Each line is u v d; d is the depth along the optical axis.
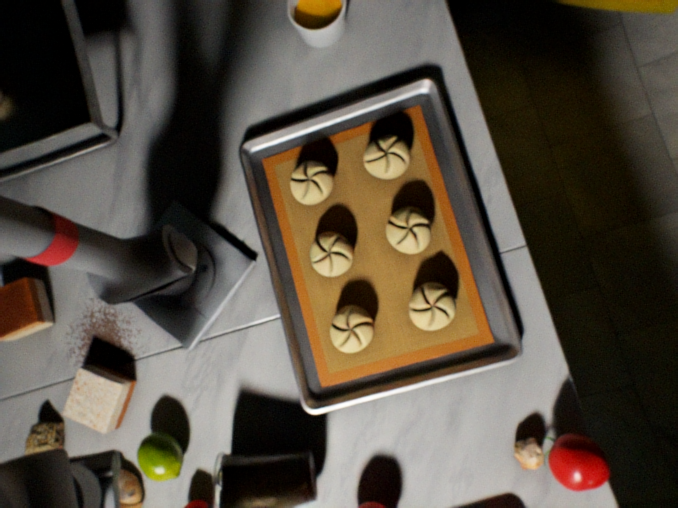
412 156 0.656
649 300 1.394
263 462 0.596
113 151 0.742
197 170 0.715
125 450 0.693
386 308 0.642
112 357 0.709
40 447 0.684
